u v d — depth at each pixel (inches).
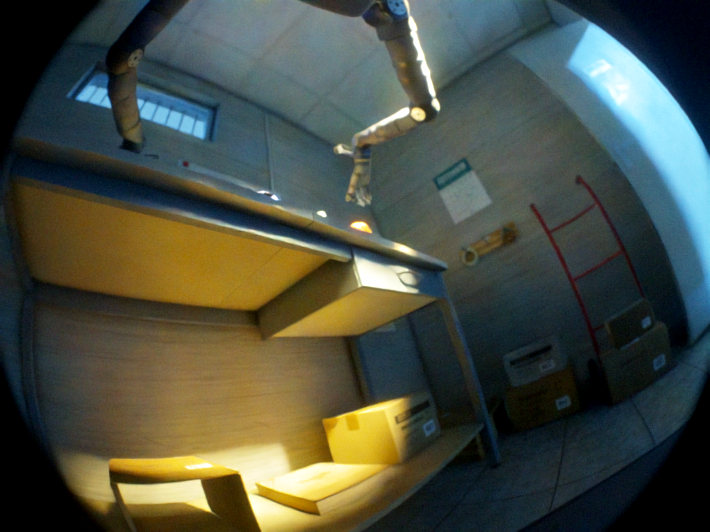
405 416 34.15
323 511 18.04
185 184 17.33
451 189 77.02
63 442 13.15
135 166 14.19
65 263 18.35
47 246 15.25
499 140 68.69
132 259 22.31
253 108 71.98
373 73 73.87
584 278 50.68
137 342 28.24
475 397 38.20
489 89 71.61
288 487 23.03
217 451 28.82
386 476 24.11
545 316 55.73
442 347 71.68
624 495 3.88
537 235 59.74
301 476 26.95
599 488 6.04
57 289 20.12
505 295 63.16
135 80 15.37
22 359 12.93
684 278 24.53
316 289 33.96
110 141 34.11
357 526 14.87
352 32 59.85
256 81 66.67
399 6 20.32
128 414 22.82
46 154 9.03
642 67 27.35
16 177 6.89
